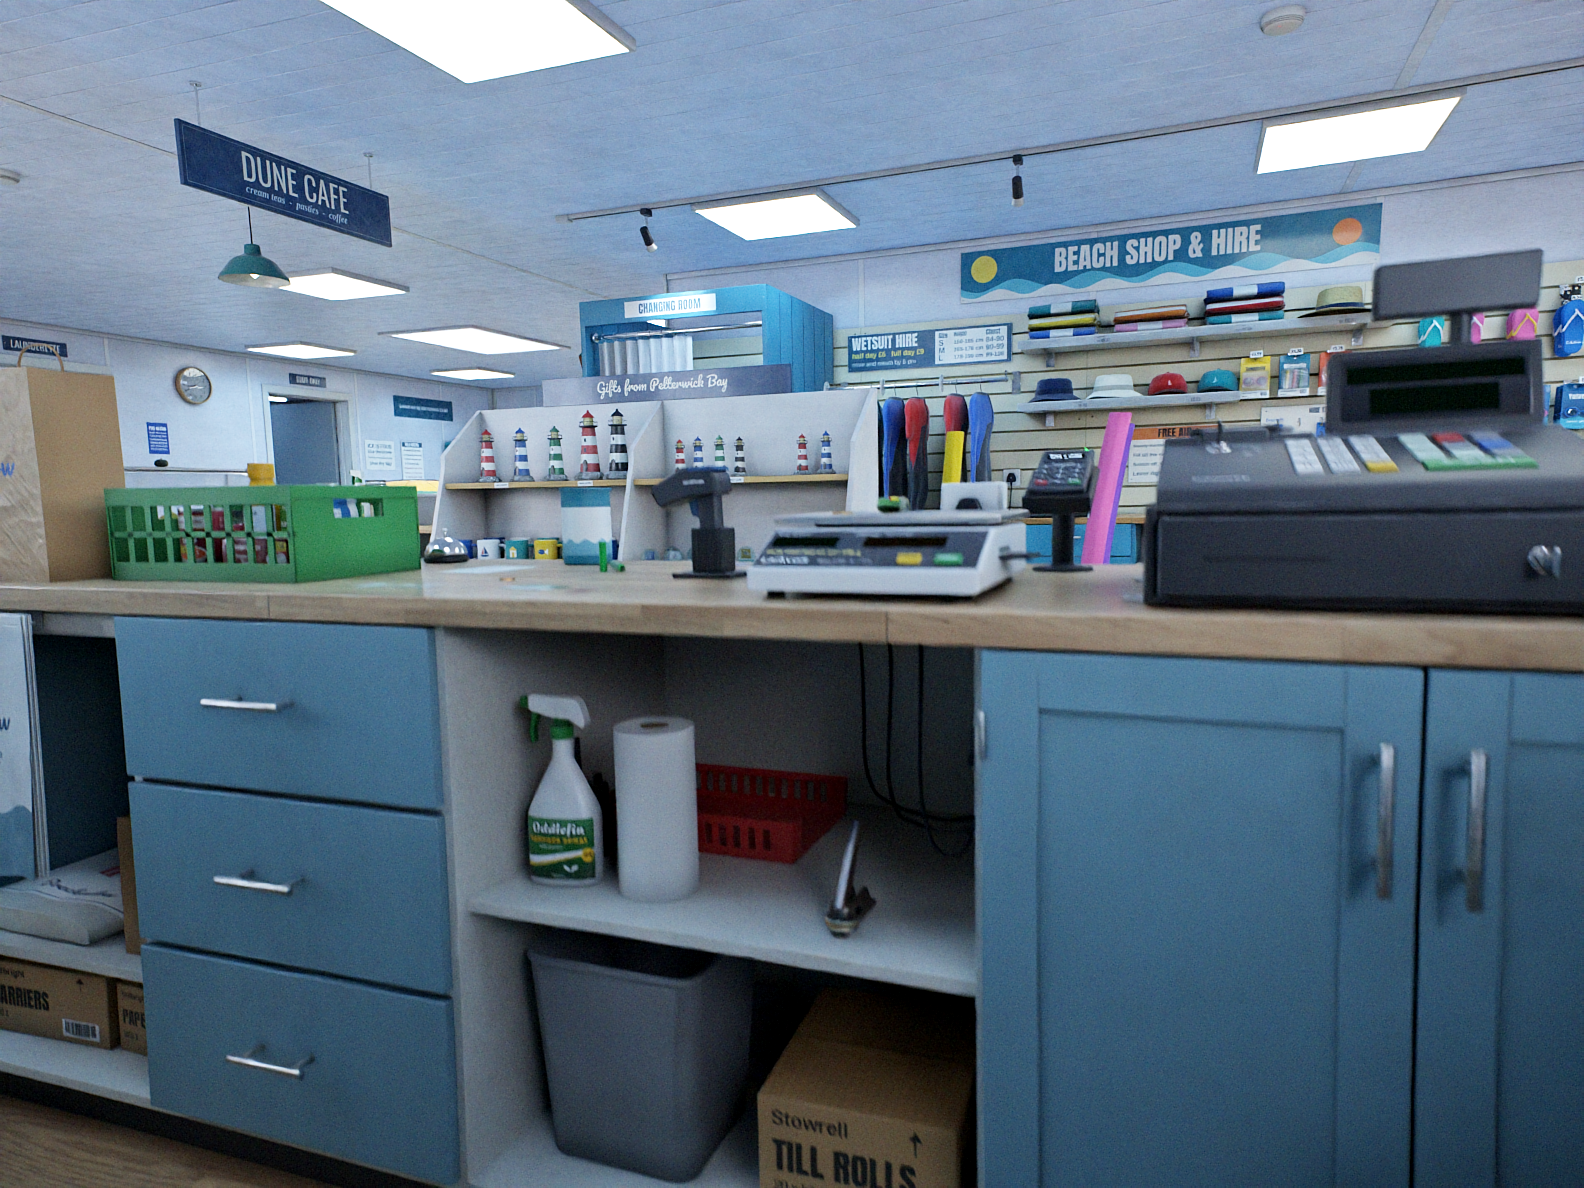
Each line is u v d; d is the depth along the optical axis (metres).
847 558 1.171
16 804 1.594
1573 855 0.877
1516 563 0.909
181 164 3.171
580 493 1.833
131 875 1.700
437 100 3.352
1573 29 3.081
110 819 2.111
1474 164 4.330
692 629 1.168
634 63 3.082
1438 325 4.419
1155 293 5.008
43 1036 1.833
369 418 10.321
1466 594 0.925
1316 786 0.943
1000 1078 1.083
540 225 4.880
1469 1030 0.916
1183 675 0.971
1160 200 4.680
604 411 3.685
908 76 3.215
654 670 1.852
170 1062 1.582
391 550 1.748
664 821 1.346
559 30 2.787
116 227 4.887
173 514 1.965
